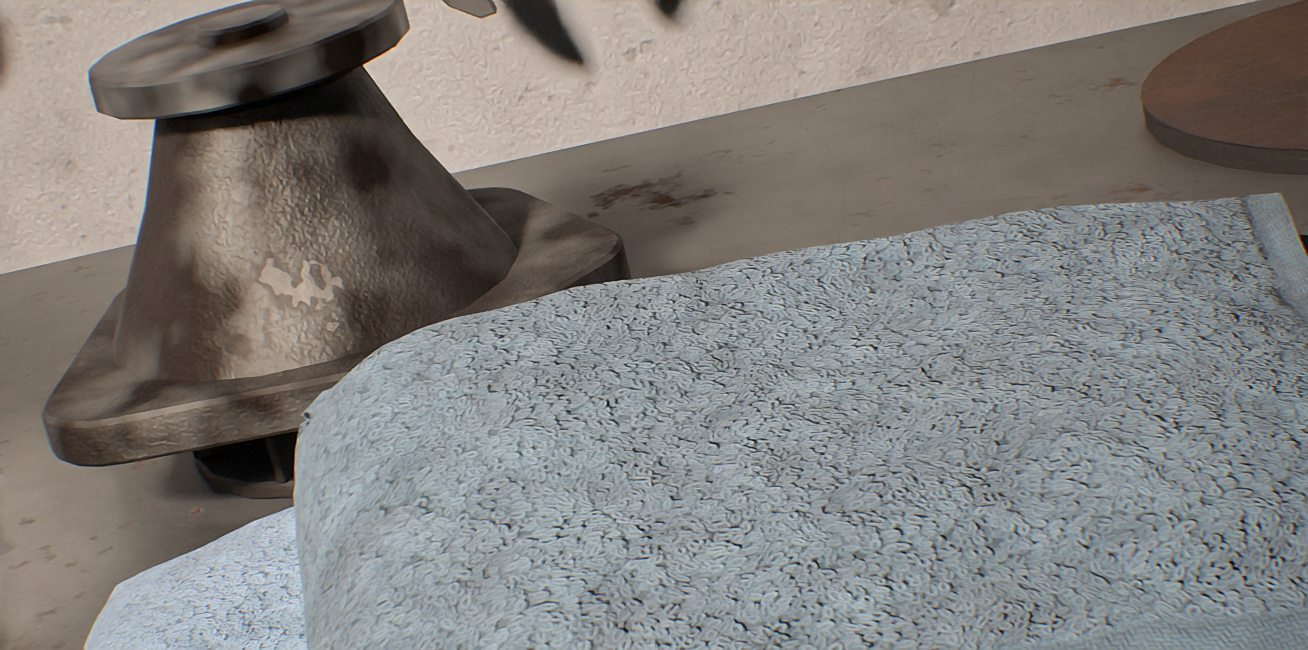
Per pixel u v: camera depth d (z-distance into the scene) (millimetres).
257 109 537
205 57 537
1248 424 343
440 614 336
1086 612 313
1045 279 394
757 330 390
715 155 727
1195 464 335
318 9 558
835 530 333
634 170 730
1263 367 359
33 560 552
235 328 535
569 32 801
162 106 528
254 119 537
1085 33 805
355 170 542
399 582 346
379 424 379
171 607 425
